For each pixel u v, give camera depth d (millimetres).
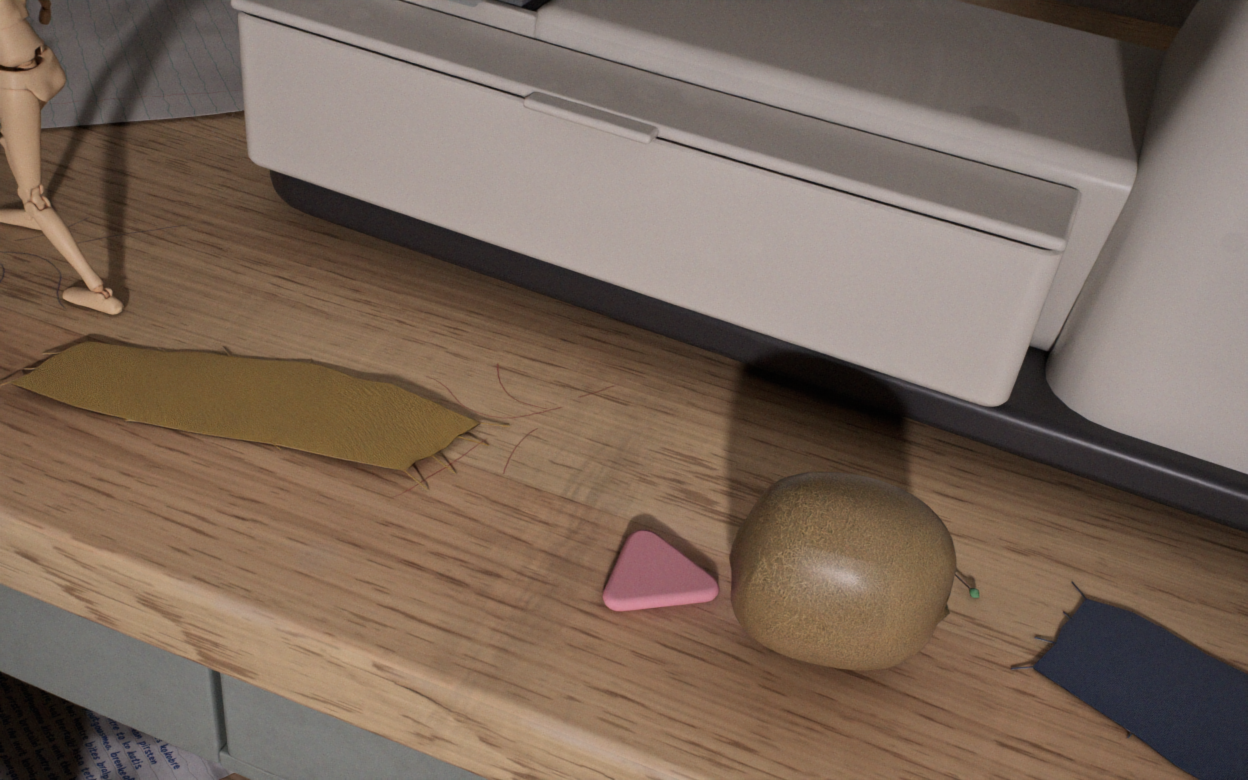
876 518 271
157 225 422
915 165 349
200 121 486
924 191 336
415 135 387
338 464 336
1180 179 327
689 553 323
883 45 399
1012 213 331
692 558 322
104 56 519
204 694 381
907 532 272
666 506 337
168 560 301
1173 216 330
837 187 339
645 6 403
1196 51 345
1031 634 315
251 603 294
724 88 377
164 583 298
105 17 551
